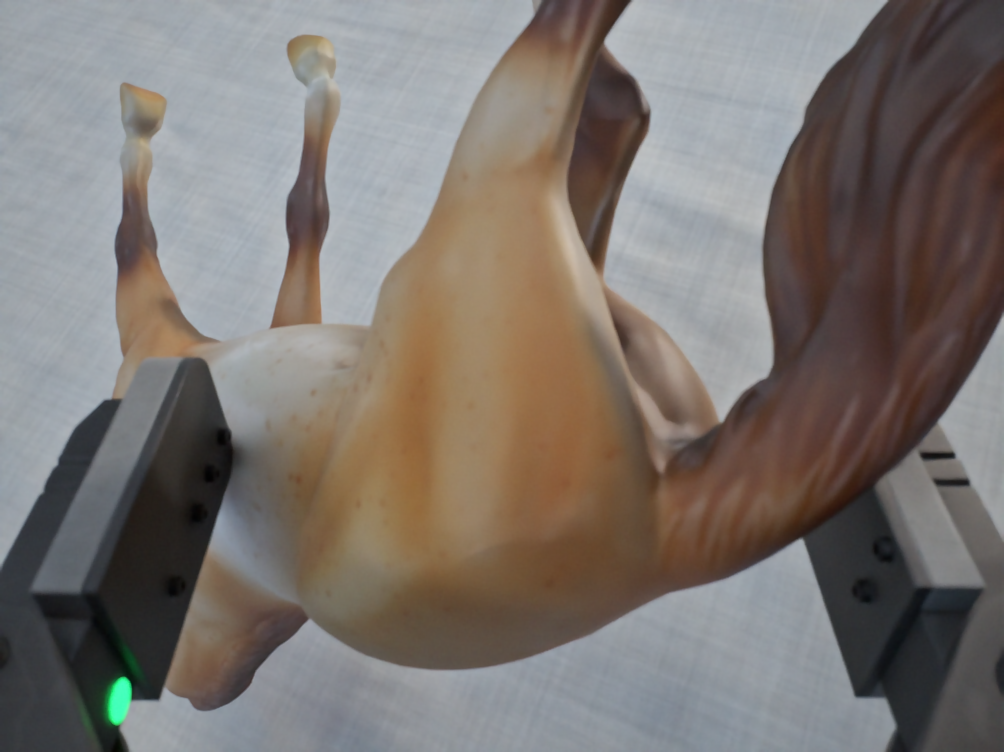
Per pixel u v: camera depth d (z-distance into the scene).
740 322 0.269
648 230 0.291
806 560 0.231
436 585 0.092
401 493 0.094
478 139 0.096
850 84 0.090
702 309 0.273
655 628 0.229
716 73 0.321
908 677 0.085
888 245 0.083
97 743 0.073
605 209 0.121
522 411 0.086
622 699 0.221
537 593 0.091
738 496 0.088
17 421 0.292
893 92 0.086
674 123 0.312
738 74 0.319
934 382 0.081
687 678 0.222
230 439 0.117
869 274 0.085
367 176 0.322
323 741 0.227
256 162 0.334
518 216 0.092
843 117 0.090
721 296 0.275
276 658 0.240
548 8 0.095
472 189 0.096
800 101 0.309
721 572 0.091
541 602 0.092
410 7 0.365
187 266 0.314
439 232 0.098
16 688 0.073
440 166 0.319
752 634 0.224
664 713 0.218
